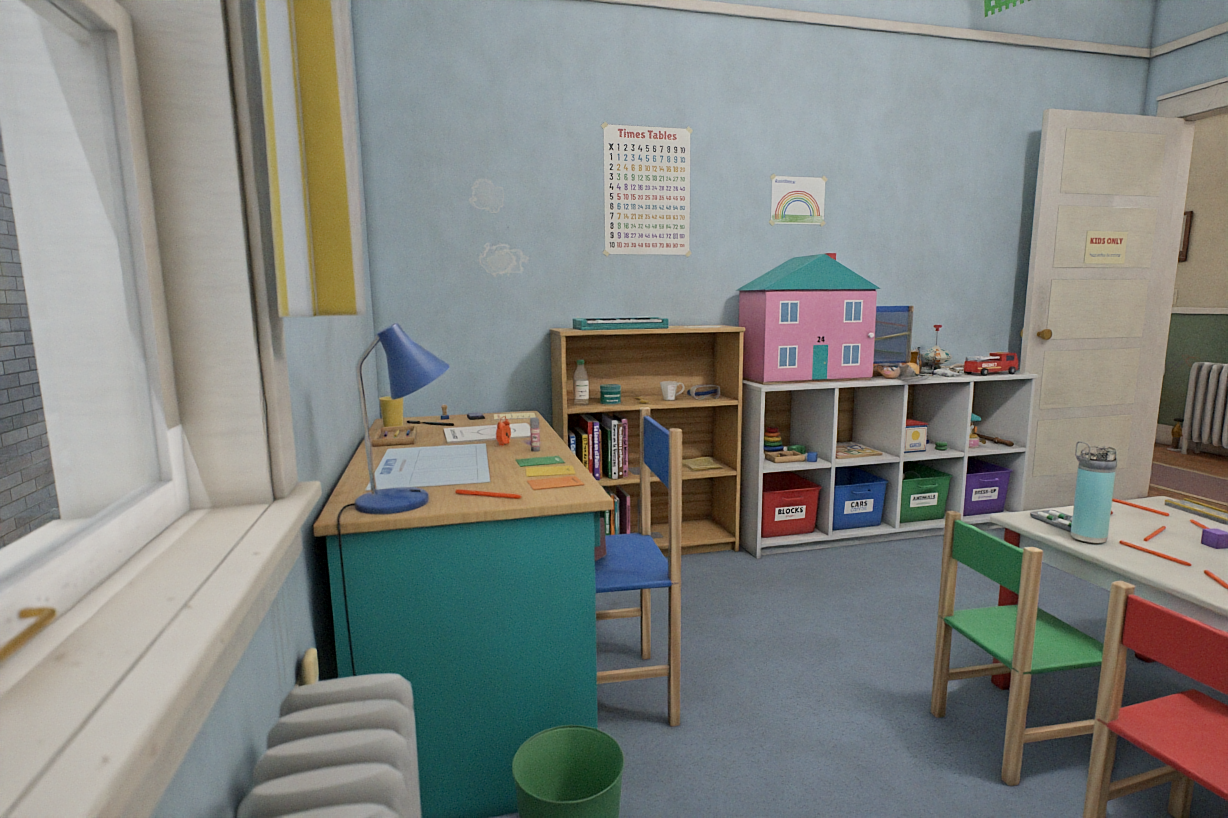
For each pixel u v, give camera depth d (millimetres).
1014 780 1553
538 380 2962
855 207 3217
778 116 3048
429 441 2020
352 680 926
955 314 3457
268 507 1057
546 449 1896
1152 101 3504
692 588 2633
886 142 3204
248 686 913
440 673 1395
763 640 2228
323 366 1589
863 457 3049
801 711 1844
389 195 2690
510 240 2836
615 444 2814
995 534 3194
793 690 1943
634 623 2354
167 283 985
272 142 970
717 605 2485
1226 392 4484
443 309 2812
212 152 973
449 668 1398
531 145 2797
